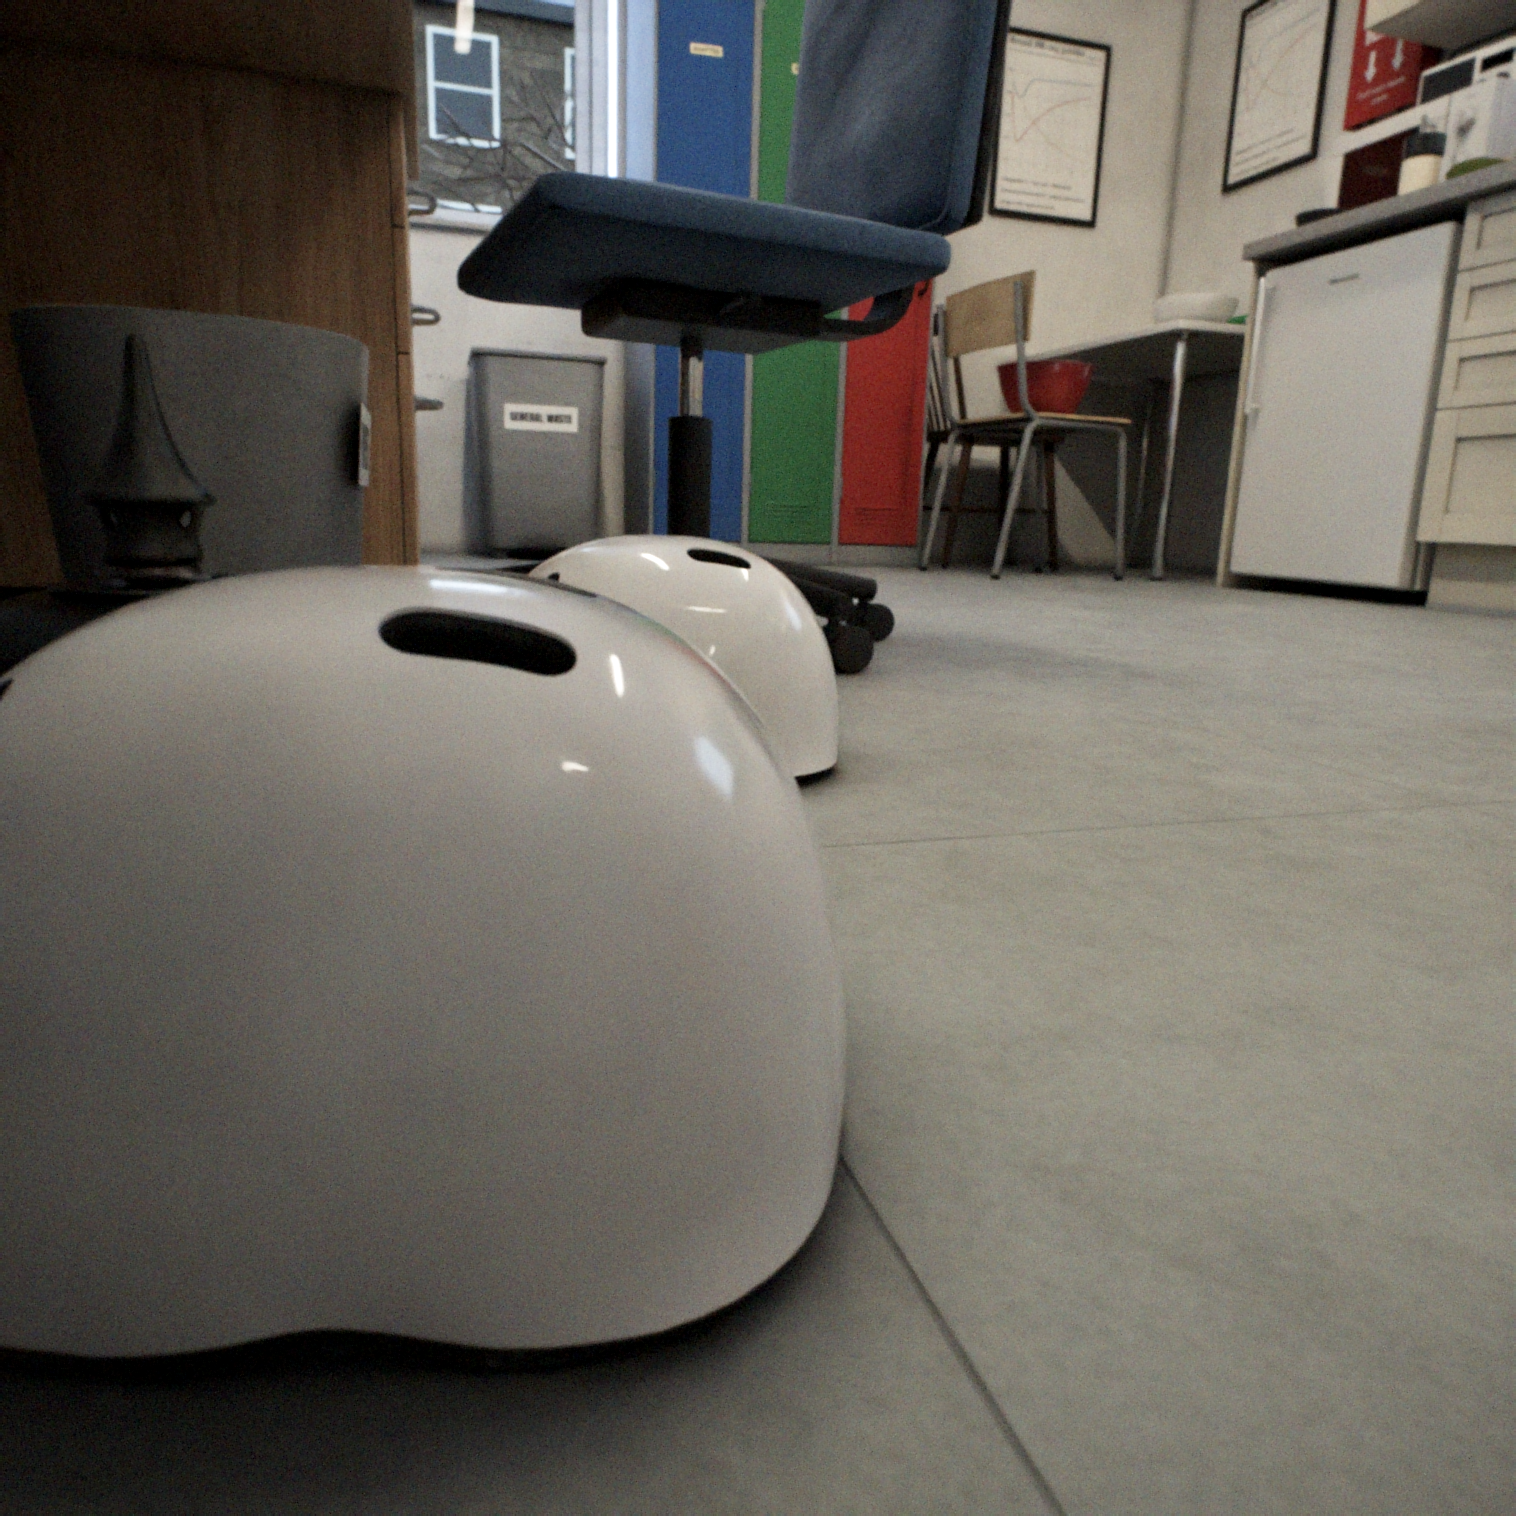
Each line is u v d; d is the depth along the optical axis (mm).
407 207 1706
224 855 187
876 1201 254
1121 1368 206
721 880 213
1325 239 2577
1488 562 2286
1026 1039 336
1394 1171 273
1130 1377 204
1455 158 2413
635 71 3168
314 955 185
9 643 404
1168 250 4005
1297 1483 183
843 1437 189
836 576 1357
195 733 196
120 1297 188
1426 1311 224
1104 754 756
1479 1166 277
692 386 1225
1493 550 2274
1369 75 3049
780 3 2990
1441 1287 232
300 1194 186
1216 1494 180
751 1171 215
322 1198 186
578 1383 199
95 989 184
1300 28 3361
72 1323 190
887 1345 210
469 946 189
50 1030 184
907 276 1102
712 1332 212
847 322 1269
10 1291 190
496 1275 193
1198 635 1616
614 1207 198
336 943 185
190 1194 184
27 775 197
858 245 1043
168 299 1416
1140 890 477
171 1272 186
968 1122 289
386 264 1486
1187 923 439
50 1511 170
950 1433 190
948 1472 183
